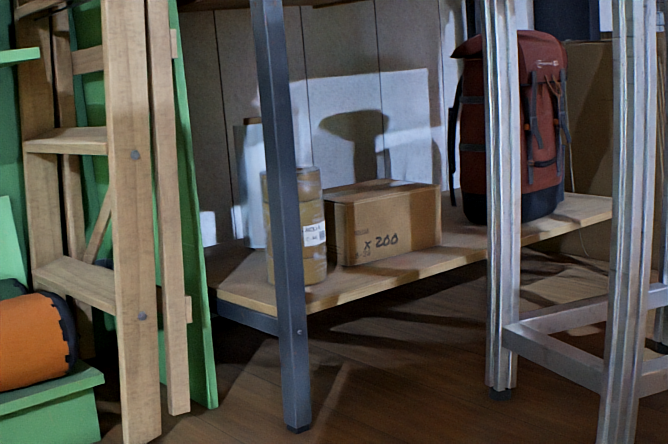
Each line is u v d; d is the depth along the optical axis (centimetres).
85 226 162.7
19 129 151.1
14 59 118.8
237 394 147.7
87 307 162.7
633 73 86.0
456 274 204.4
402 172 204.4
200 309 136.6
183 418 140.6
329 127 189.1
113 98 114.3
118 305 123.7
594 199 178.4
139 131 117.5
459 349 154.2
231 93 173.6
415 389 139.1
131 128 116.8
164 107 118.7
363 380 146.1
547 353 113.9
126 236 120.5
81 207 157.0
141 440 130.3
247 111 176.7
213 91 171.3
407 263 141.7
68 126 151.7
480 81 153.6
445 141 210.3
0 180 151.7
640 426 113.3
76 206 156.4
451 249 147.7
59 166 156.9
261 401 143.2
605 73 173.5
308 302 126.3
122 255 120.9
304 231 132.0
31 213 152.2
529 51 147.7
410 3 193.3
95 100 151.7
